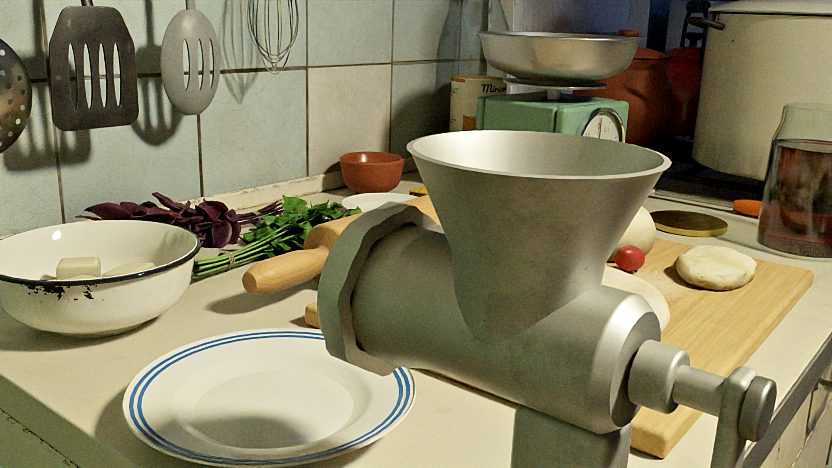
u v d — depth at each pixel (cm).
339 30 92.4
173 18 68.9
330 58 92.2
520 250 26.3
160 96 75.3
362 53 96.4
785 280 64.1
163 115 76.0
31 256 56.7
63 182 69.4
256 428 40.9
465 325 29.3
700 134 102.4
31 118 66.0
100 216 65.6
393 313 31.1
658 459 40.3
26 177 66.7
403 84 103.9
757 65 91.7
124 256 60.4
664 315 51.8
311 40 89.3
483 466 39.1
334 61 92.8
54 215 69.4
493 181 24.8
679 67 128.2
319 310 32.6
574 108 85.3
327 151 95.0
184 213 72.4
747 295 60.3
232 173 84.2
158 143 76.2
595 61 83.6
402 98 104.3
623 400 27.5
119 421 42.0
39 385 45.6
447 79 111.4
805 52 87.8
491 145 32.9
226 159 83.2
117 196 73.9
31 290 47.5
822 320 60.0
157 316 56.1
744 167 95.0
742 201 91.0
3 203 65.7
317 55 90.5
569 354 26.7
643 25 149.1
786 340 56.0
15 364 48.0
